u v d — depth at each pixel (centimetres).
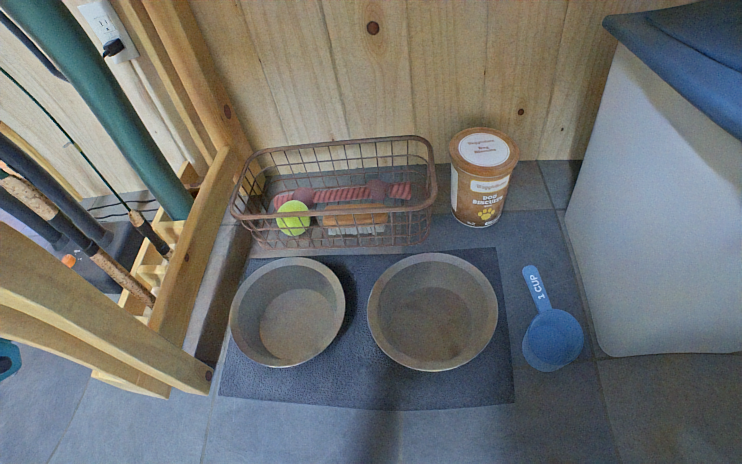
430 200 54.9
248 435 47.8
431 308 55.7
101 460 46.9
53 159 81.0
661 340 38.1
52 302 27.3
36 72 60.0
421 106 65.4
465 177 56.0
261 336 57.1
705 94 23.9
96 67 42.4
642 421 39.2
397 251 64.5
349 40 55.7
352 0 49.9
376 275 61.4
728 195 23.7
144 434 48.9
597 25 47.6
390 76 60.8
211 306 63.3
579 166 69.9
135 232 72.1
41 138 74.9
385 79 61.4
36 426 51.9
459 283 54.8
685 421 38.4
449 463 41.5
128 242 69.6
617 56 36.1
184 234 54.9
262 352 52.2
